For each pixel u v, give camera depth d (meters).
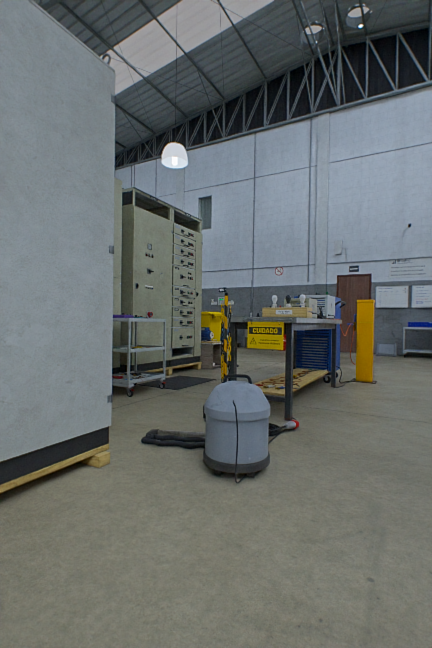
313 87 10.009
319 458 2.052
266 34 9.211
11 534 1.284
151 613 0.947
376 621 0.932
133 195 4.418
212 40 9.219
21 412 1.526
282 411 3.128
